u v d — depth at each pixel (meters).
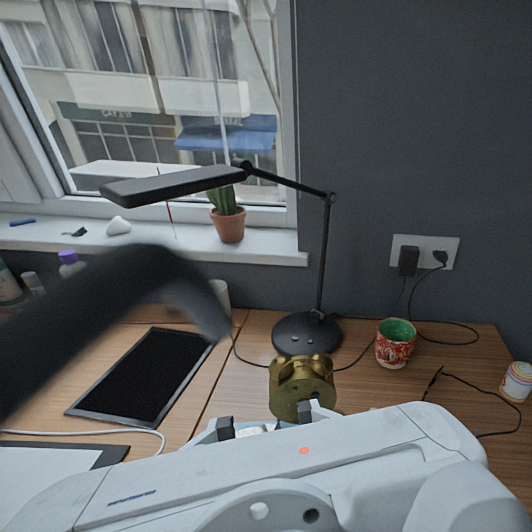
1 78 0.745
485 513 0.081
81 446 0.535
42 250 0.795
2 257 0.843
